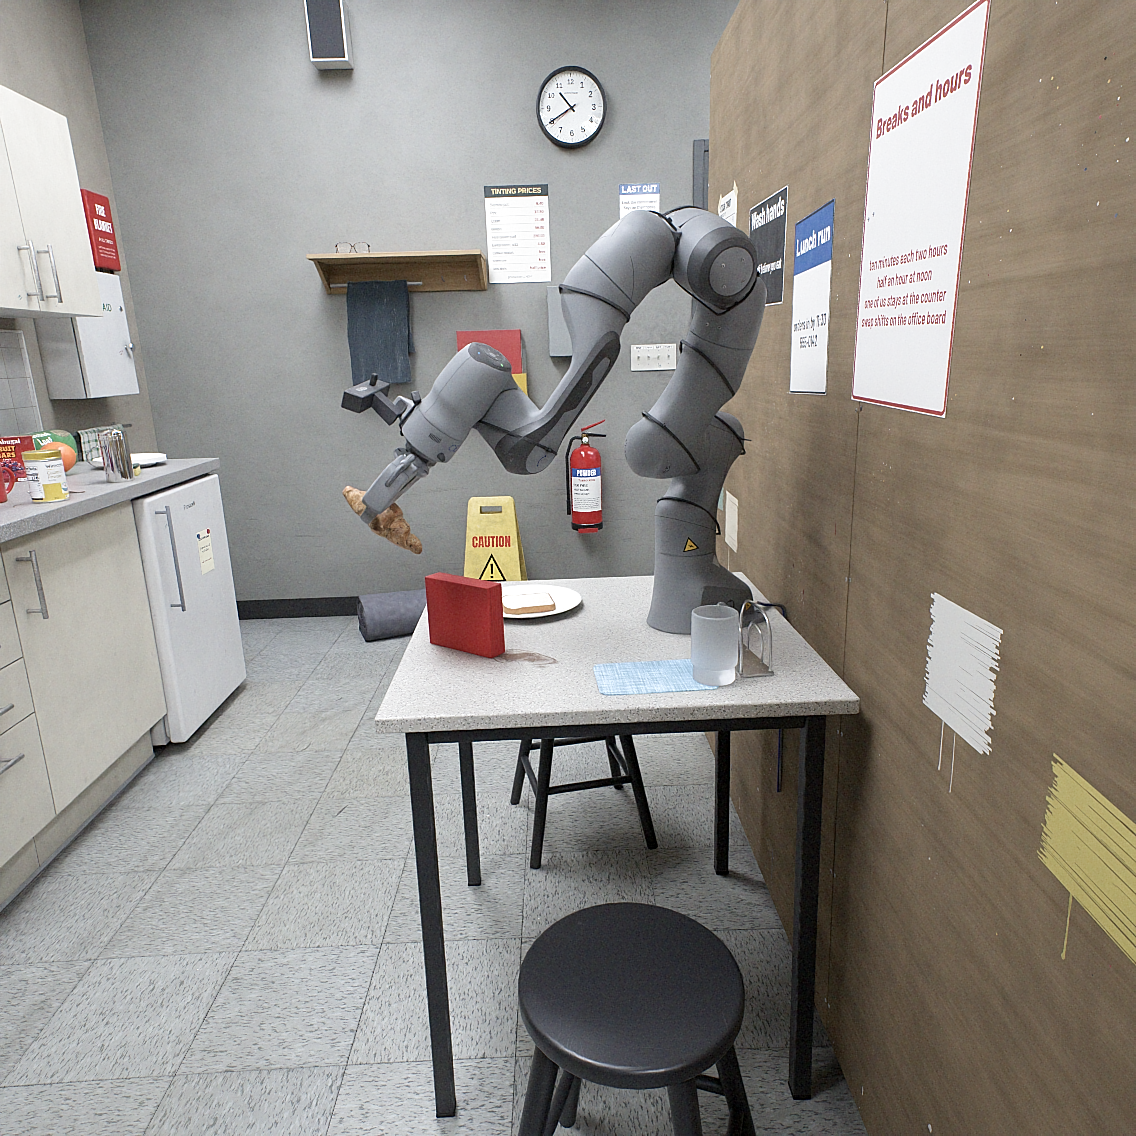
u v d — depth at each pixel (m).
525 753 2.237
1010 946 0.854
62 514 2.055
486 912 1.868
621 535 3.973
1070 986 0.757
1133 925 0.670
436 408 1.195
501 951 1.747
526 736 1.219
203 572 2.836
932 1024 1.047
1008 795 0.842
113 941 1.831
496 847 2.110
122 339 3.278
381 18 3.408
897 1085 1.171
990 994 0.899
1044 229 0.751
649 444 1.342
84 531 2.215
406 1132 1.358
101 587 2.285
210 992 1.671
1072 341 0.715
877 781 1.188
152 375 3.752
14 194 2.439
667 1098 1.401
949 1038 1.002
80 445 3.142
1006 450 0.821
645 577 1.830
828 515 1.354
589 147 3.538
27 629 1.971
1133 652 0.654
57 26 3.227
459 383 1.172
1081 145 0.700
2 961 1.790
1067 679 0.738
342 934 1.817
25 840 1.945
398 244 3.624
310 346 3.728
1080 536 0.712
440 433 1.202
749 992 1.618
